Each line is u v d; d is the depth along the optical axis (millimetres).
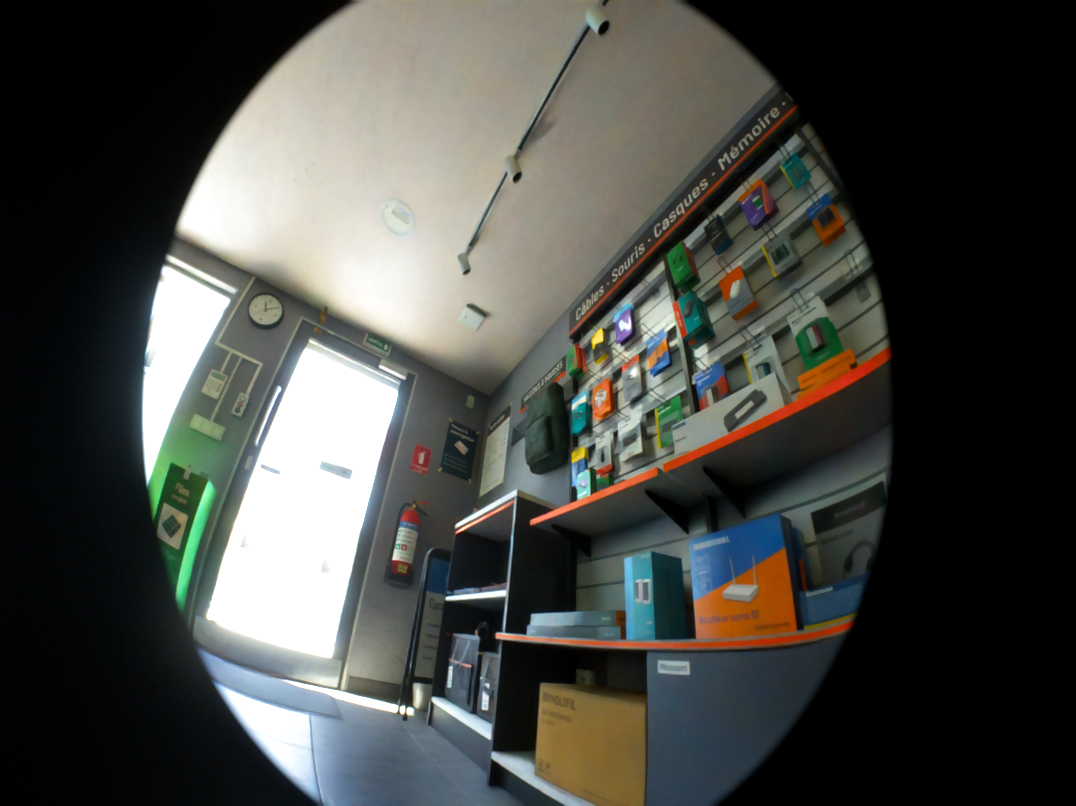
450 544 2632
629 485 999
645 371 1467
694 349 1261
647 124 1474
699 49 1191
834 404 608
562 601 1452
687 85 1316
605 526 1325
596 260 2081
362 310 2626
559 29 1235
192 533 1546
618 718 722
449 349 2875
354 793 725
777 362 913
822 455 758
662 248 1526
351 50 1318
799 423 672
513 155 1617
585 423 1634
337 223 2047
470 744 1244
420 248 2150
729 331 1140
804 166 949
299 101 1485
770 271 1046
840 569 549
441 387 3067
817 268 895
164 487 1484
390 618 2219
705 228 1239
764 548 631
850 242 800
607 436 1463
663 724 583
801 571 642
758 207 1065
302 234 2121
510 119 1537
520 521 1471
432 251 2159
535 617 1221
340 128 1603
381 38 1287
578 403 1725
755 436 730
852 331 765
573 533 1418
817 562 712
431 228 2033
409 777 935
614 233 1930
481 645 1529
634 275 1497
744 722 463
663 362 1304
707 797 454
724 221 1258
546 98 1423
